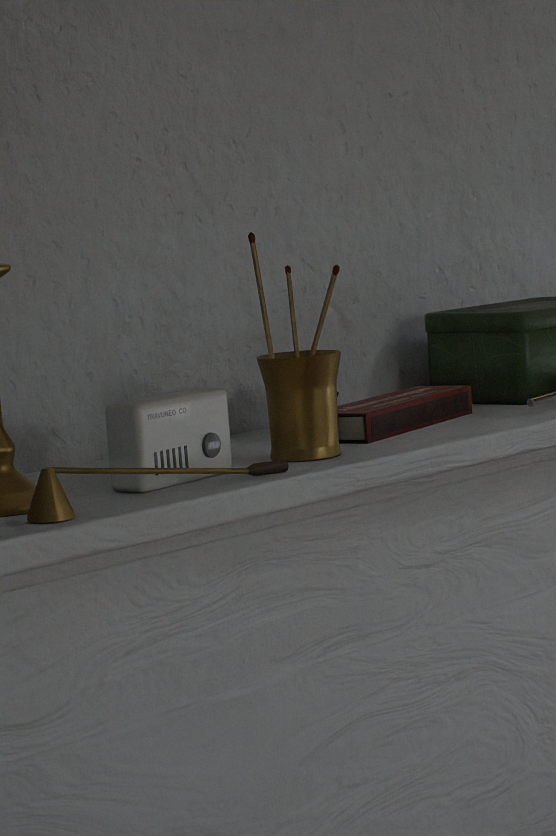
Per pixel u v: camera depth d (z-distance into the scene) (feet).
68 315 5.470
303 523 5.249
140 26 5.633
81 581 4.696
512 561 5.899
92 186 5.521
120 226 5.592
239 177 5.925
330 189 6.226
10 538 4.311
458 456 5.405
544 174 7.022
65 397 5.470
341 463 5.120
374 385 6.400
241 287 5.946
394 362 6.470
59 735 4.649
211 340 5.866
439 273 6.623
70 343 5.470
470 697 5.717
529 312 6.115
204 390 5.046
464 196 6.705
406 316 6.507
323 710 5.274
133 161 5.623
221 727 5.004
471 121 6.718
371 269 6.370
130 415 4.814
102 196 5.546
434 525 5.637
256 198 5.986
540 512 5.998
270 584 5.157
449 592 5.686
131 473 4.683
